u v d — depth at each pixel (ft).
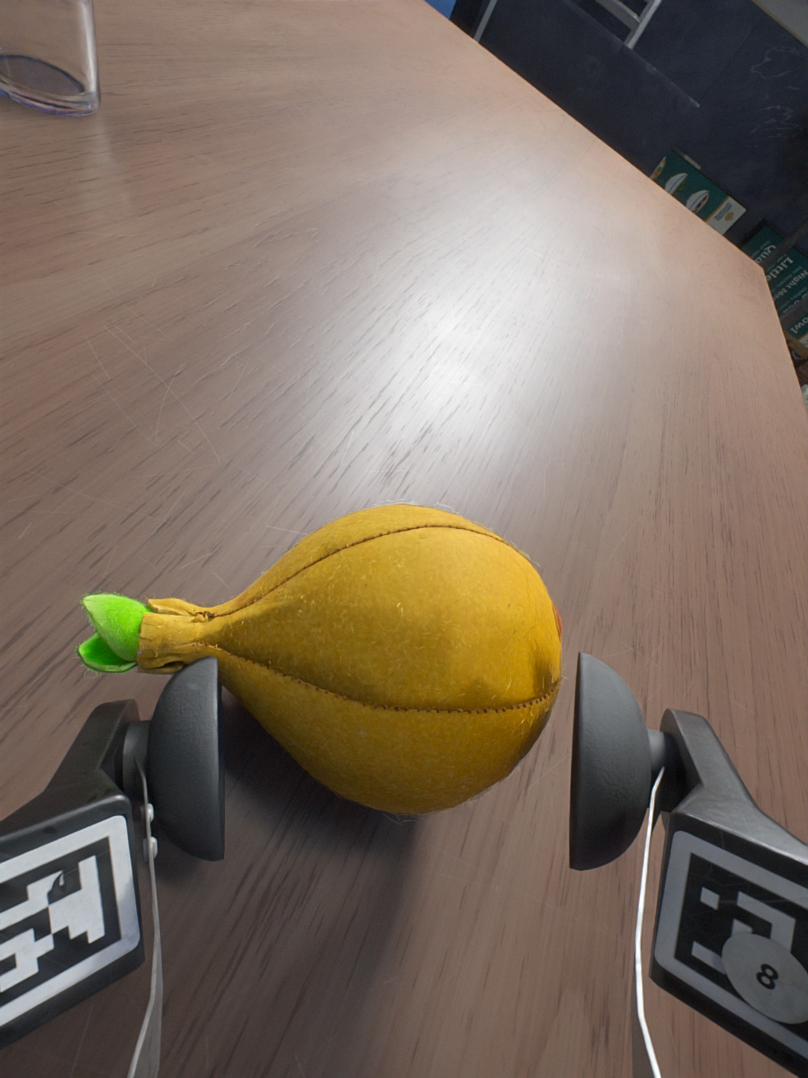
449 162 1.308
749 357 1.561
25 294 0.521
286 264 0.751
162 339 0.570
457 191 1.222
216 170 0.804
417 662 0.255
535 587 0.315
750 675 0.714
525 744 0.292
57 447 0.450
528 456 0.761
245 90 1.005
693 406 1.151
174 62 0.937
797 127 6.222
